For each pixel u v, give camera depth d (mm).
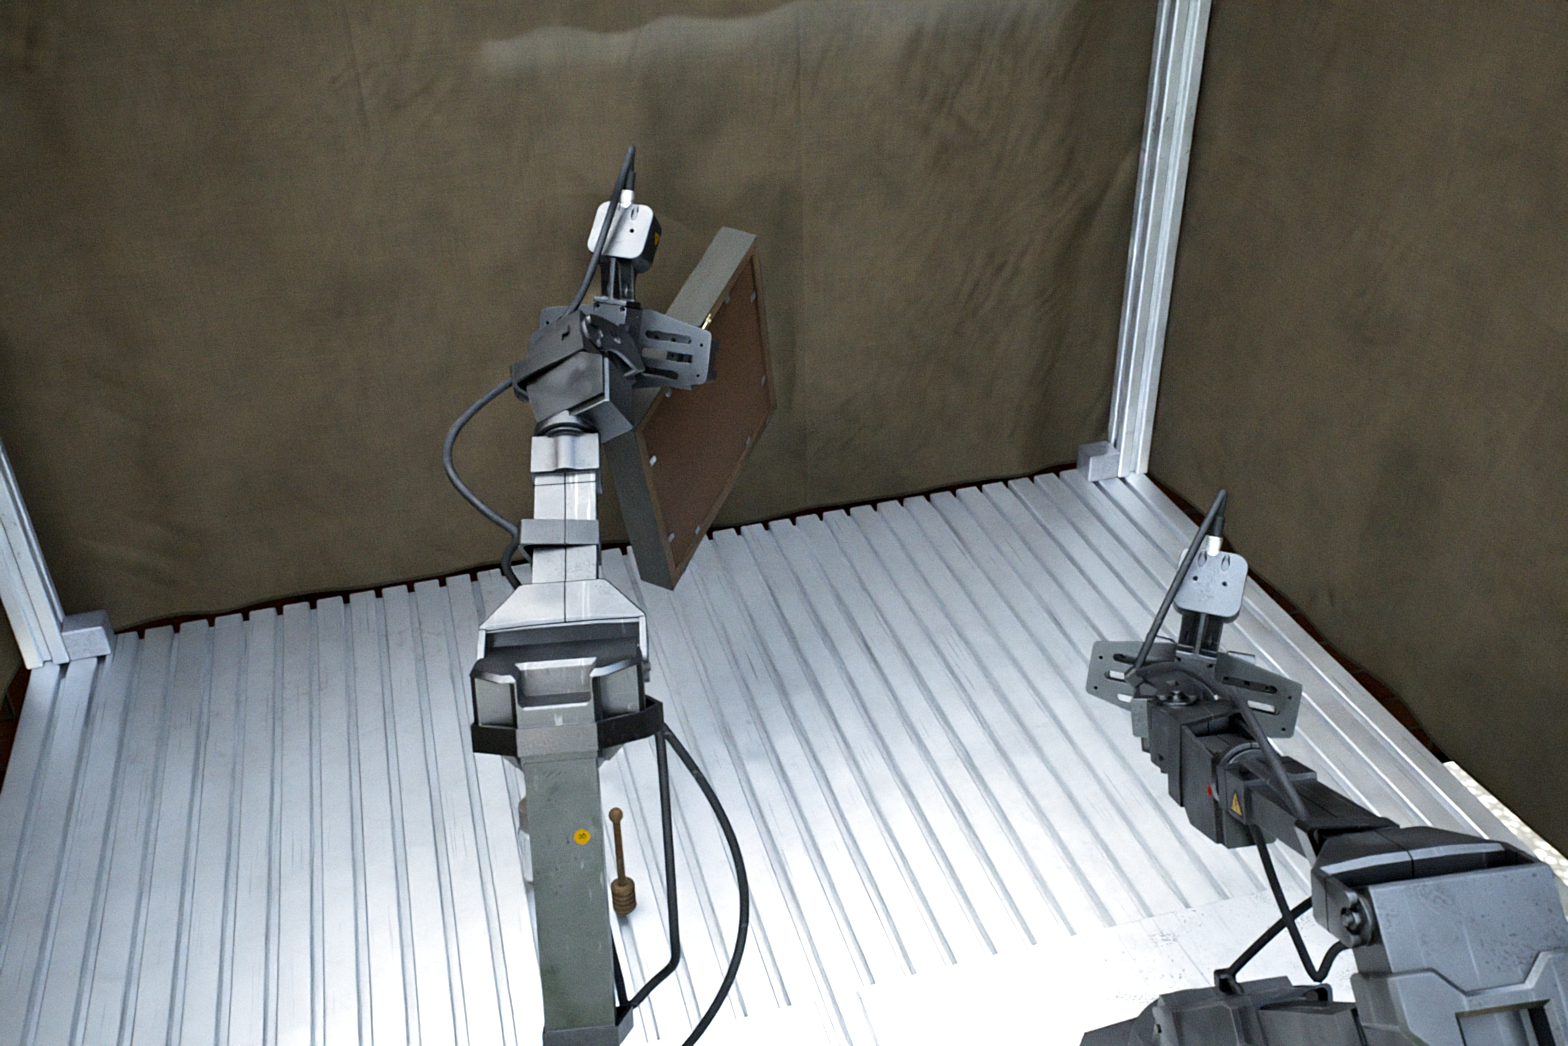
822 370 1700
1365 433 1423
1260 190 1538
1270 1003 919
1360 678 2437
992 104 1590
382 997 1181
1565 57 1133
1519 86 1179
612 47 1443
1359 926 698
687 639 1593
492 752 828
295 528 1622
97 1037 1160
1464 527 1322
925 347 1718
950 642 1556
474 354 1570
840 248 1626
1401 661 1450
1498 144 1209
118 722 1483
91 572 1572
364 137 1425
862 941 1213
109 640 1582
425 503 1640
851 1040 1133
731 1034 1127
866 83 1539
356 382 1547
